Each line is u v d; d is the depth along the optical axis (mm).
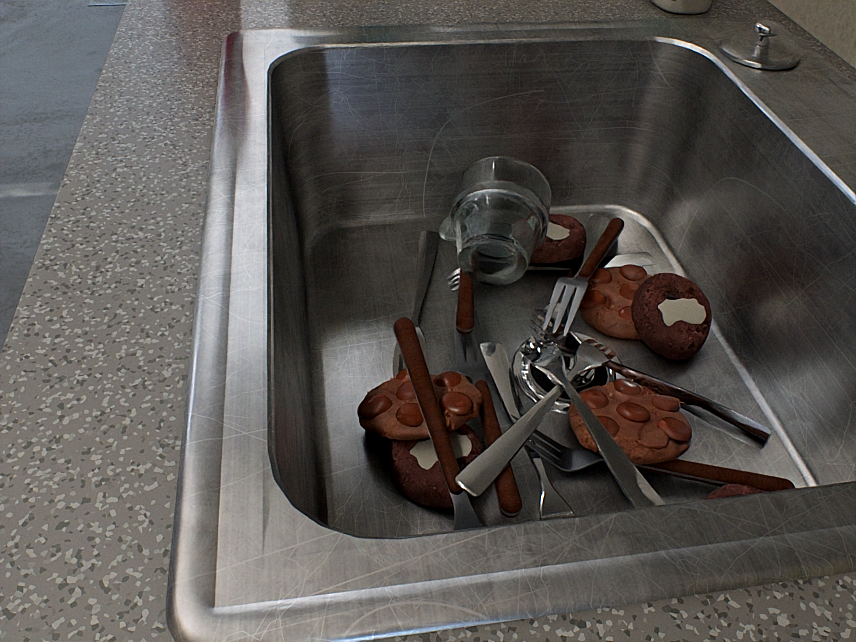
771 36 627
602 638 269
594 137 719
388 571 282
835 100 586
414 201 732
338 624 265
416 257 700
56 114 2362
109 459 317
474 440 519
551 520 302
